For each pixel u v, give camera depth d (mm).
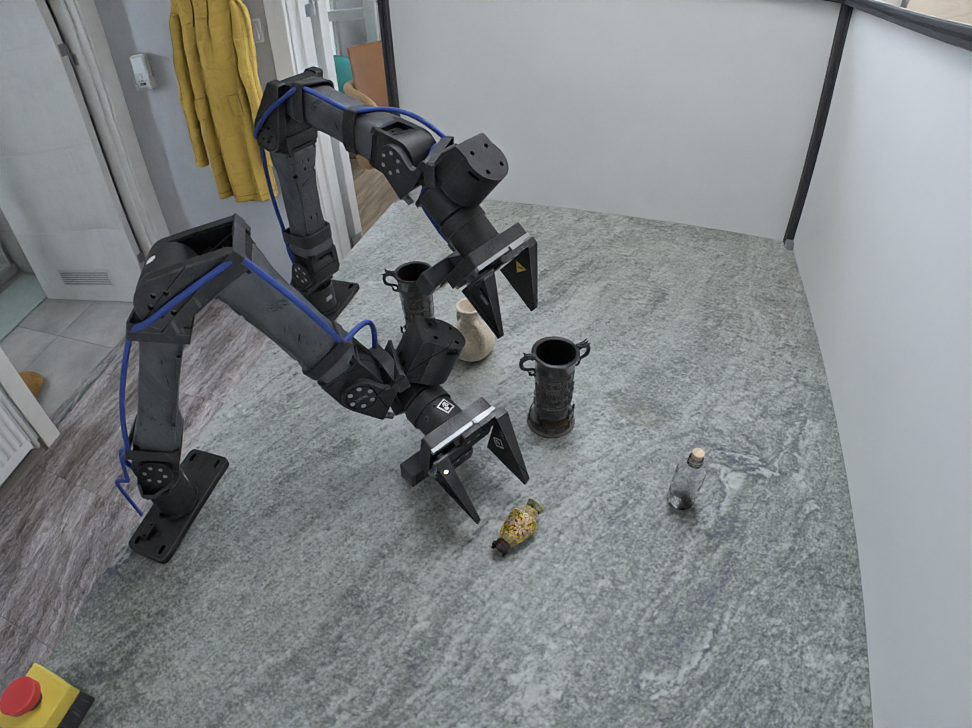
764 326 982
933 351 534
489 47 1109
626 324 995
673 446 788
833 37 878
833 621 573
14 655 1165
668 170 1191
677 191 1218
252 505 734
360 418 849
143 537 673
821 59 915
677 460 769
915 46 596
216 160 1765
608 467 766
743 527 682
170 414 599
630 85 1085
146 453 609
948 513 451
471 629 605
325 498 742
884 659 496
